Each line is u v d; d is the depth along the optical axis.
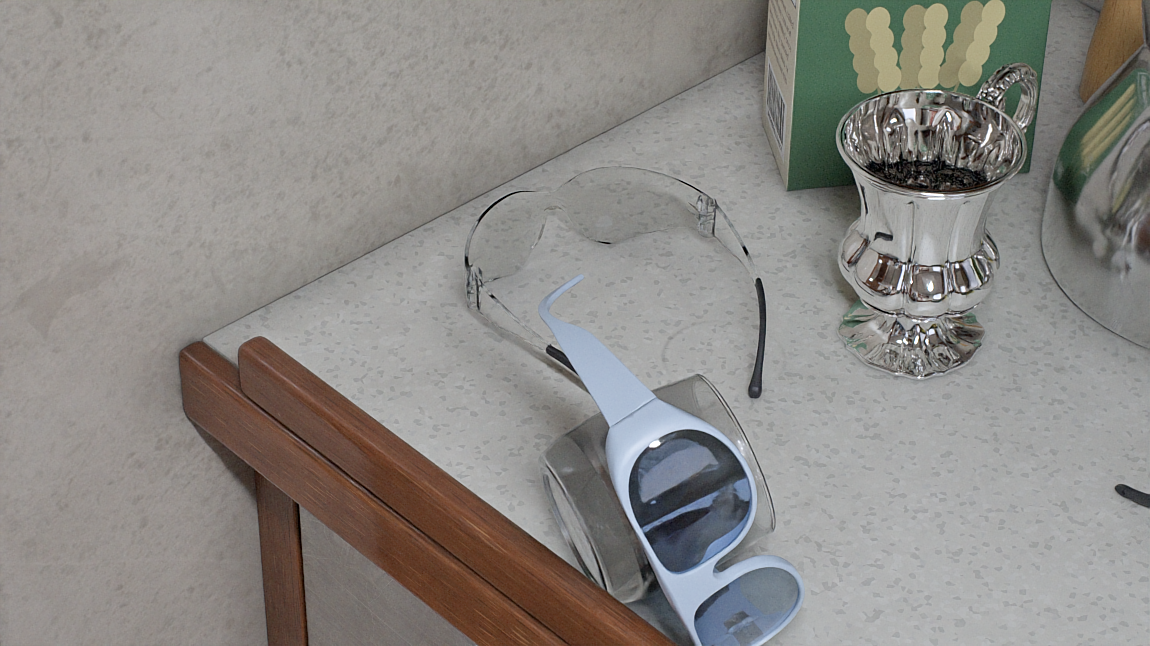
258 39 1.367
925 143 1.415
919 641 1.269
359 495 1.345
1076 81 1.637
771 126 1.569
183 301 1.416
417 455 1.315
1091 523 1.333
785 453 1.371
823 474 1.359
